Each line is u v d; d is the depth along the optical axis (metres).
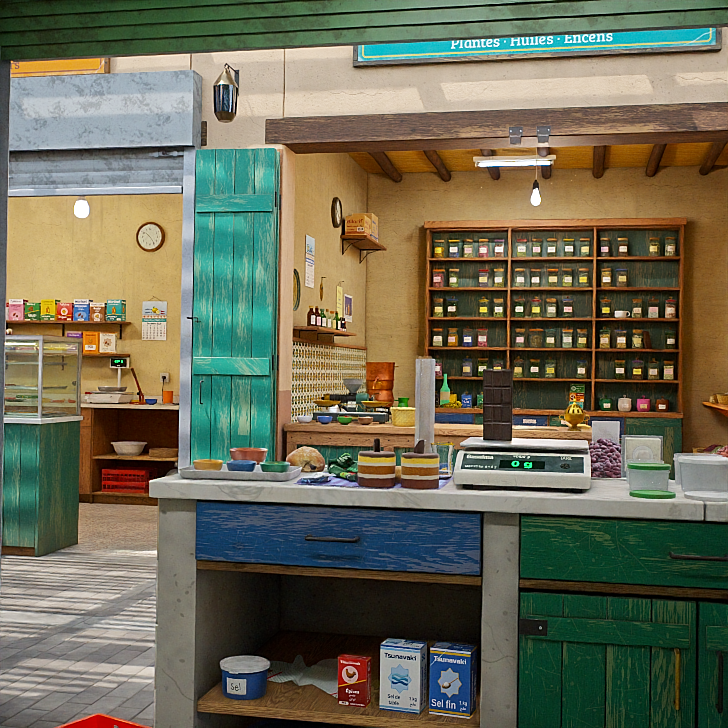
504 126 5.958
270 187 6.047
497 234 9.219
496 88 5.975
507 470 2.314
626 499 2.196
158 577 2.436
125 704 3.724
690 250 8.891
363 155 8.692
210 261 6.102
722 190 8.845
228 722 2.660
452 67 6.029
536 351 9.134
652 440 2.580
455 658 2.350
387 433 6.116
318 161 7.682
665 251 8.816
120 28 3.498
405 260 9.392
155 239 9.649
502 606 2.272
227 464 2.493
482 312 9.101
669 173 8.936
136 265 9.706
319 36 3.366
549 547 2.236
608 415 8.625
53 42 3.547
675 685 2.142
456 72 6.023
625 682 2.200
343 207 8.521
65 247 9.856
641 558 2.197
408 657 2.371
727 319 8.821
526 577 2.245
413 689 2.366
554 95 5.907
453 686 2.350
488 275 9.230
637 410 8.952
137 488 9.505
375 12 3.320
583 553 2.221
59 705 3.705
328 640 3.000
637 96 5.814
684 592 2.197
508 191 9.213
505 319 9.005
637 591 2.217
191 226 6.236
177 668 2.423
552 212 9.132
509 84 5.960
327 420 6.261
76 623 4.908
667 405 8.780
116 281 9.745
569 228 8.906
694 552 2.175
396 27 3.315
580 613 2.221
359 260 9.174
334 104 6.169
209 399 6.090
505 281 9.199
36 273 9.913
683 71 5.766
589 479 2.269
